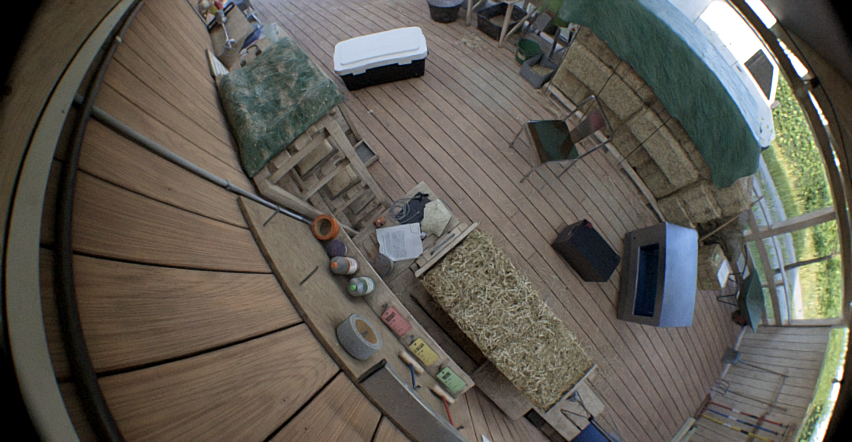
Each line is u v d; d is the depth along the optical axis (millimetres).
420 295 1492
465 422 780
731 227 1586
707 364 1874
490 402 1375
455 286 1061
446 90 2637
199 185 418
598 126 1712
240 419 183
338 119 2339
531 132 2025
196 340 208
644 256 2059
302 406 314
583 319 2120
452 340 1425
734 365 1686
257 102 784
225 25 1223
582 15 1461
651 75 1363
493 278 1067
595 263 1878
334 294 733
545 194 2382
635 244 1993
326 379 408
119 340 96
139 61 270
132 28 223
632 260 1995
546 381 963
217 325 263
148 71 312
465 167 2435
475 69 2713
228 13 1275
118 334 99
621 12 1175
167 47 450
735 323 1962
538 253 2280
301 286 576
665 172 1859
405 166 2438
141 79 277
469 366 1400
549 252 2262
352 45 2287
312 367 402
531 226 2314
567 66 2084
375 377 358
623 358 2008
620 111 1921
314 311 544
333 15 3031
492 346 999
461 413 835
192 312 231
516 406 1332
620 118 1985
